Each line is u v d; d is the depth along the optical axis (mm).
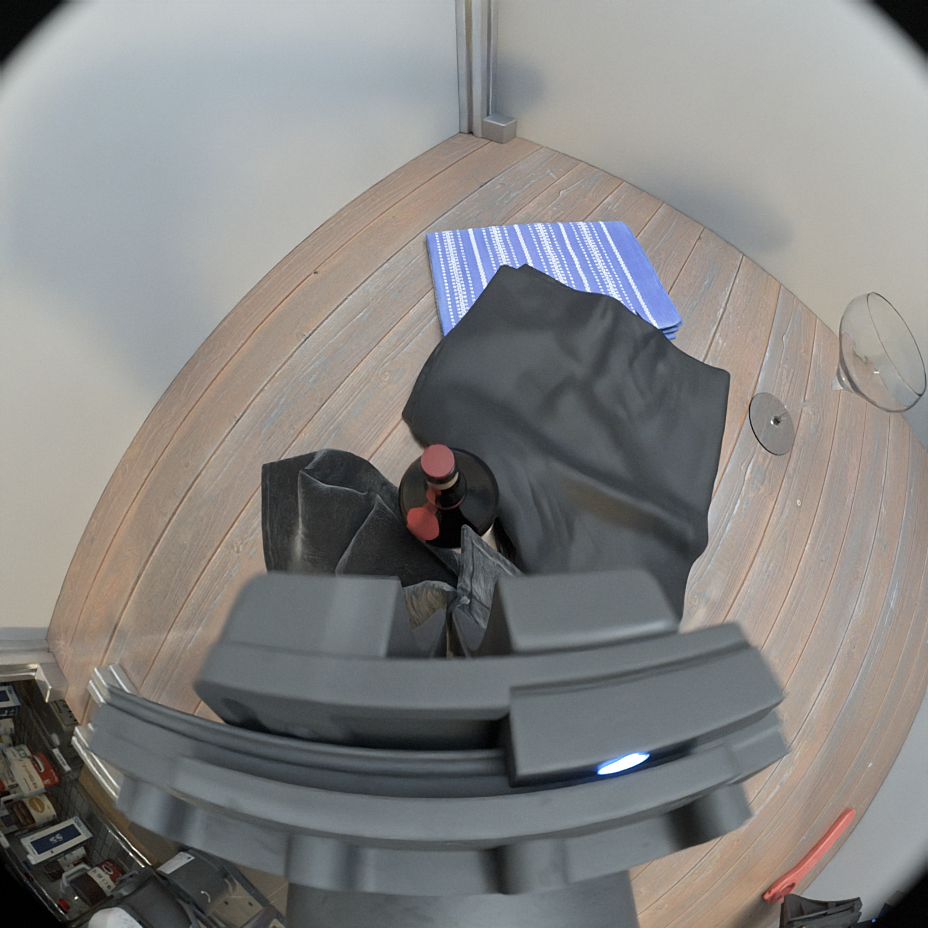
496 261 359
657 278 346
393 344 346
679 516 280
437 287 348
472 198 402
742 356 342
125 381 284
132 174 163
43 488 226
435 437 296
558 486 279
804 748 225
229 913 135
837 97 116
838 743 218
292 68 200
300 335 352
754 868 178
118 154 138
